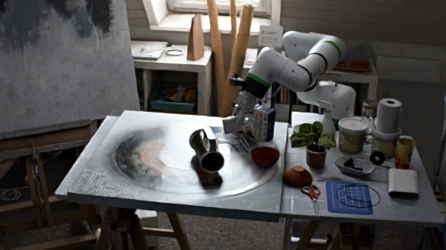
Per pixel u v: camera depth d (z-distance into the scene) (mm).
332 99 2960
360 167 2534
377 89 3939
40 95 3107
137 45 3982
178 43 4105
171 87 4178
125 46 3294
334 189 2385
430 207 2279
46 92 3120
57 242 3106
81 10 3186
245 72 4152
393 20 3697
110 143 2601
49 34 3118
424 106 3935
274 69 2293
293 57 2753
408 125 3940
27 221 3135
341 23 3802
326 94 2971
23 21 3058
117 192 2233
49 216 3157
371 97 3717
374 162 2585
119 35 3278
